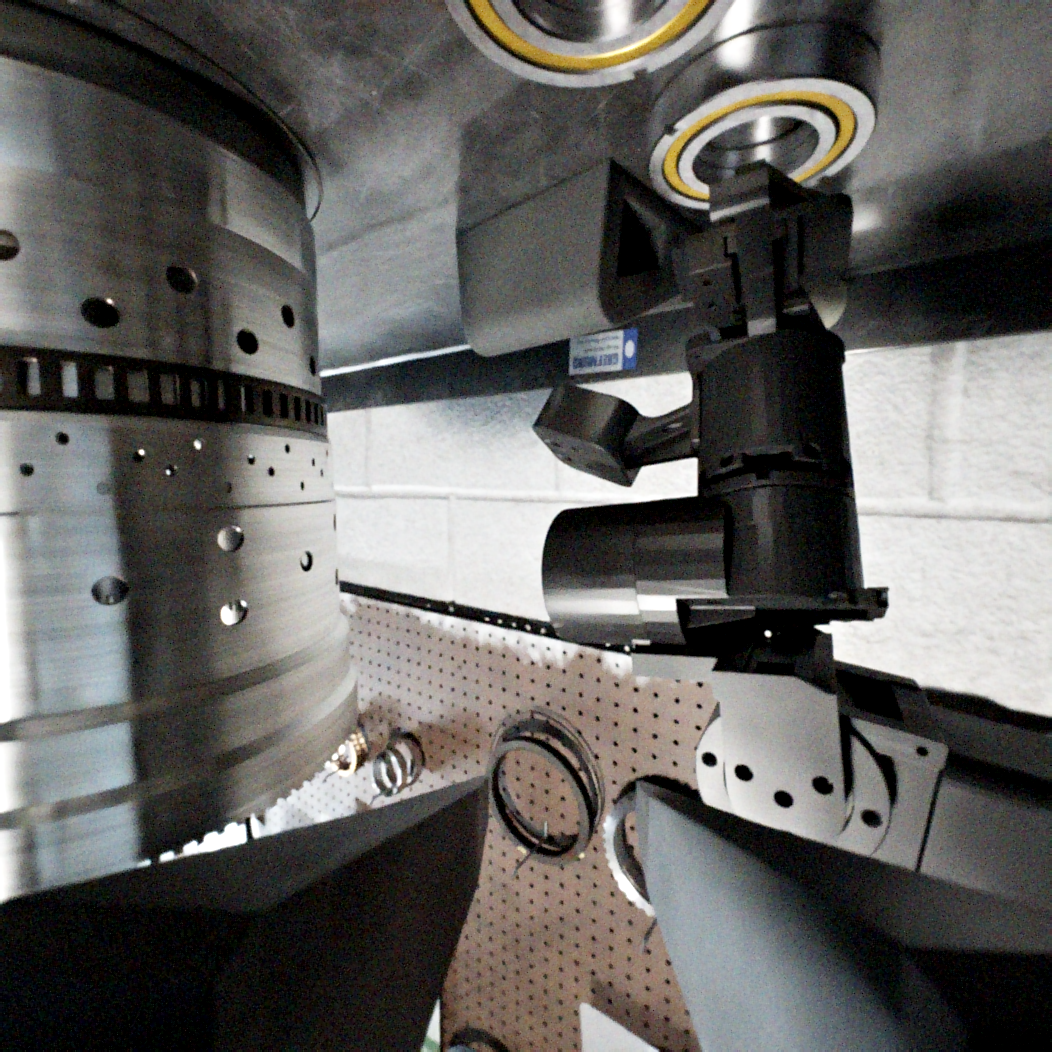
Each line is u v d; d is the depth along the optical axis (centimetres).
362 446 93.7
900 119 27.7
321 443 32.7
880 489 49.3
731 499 18.7
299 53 23.5
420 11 21.4
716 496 19.5
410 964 6.7
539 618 73.6
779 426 18.6
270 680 27.7
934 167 31.9
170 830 23.9
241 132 26.9
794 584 16.7
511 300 37.4
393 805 7.9
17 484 21.0
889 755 16.2
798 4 21.0
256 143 27.8
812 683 16.4
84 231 21.9
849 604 16.7
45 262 21.3
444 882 7.9
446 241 42.3
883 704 19.9
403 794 89.6
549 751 66.3
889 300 46.7
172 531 24.0
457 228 40.1
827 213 17.6
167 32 22.5
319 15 21.6
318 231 40.7
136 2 21.0
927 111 27.1
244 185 26.6
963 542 45.9
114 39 22.6
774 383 19.2
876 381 48.7
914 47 23.1
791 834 6.8
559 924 71.8
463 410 78.9
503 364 72.3
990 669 45.5
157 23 22.0
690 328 57.1
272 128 28.6
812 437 18.3
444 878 7.9
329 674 32.5
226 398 26.3
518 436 73.3
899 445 48.1
